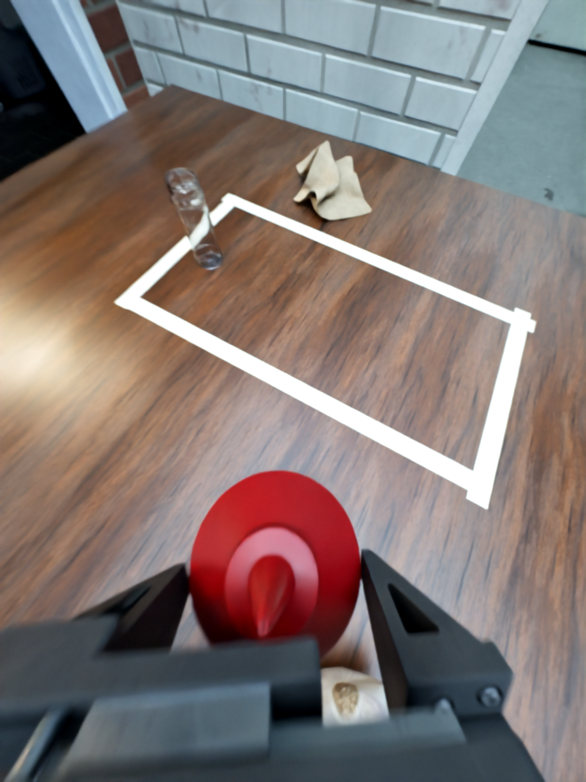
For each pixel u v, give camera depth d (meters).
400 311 0.397
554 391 0.349
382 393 0.343
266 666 0.058
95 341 0.365
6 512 0.279
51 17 0.664
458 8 0.458
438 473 0.304
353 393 0.342
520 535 0.280
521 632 0.247
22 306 0.386
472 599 0.257
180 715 0.053
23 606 0.248
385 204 0.499
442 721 0.054
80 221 0.463
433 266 0.436
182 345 0.365
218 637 0.098
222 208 0.484
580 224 0.488
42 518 0.277
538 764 0.214
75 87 0.801
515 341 0.379
